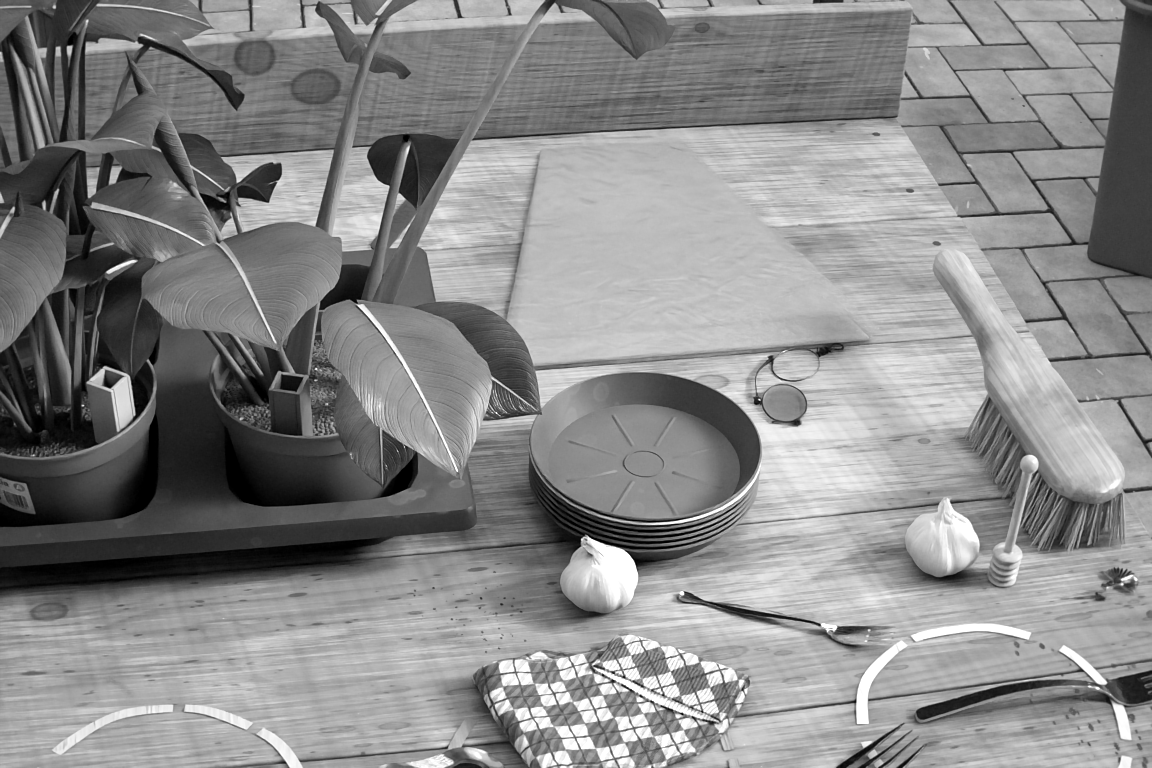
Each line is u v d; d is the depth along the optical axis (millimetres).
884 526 1279
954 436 1362
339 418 1102
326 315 1009
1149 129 2820
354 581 1221
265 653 1165
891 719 1133
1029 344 1459
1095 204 2965
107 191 1078
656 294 1494
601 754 1097
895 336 1462
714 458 1286
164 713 1120
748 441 1284
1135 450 2618
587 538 1187
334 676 1151
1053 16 3778
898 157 1690
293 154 1662
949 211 1617
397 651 1171
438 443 981
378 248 1222
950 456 1343
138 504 1229
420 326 1030
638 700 1133
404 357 1009
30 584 1208
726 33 1663
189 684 1140
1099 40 3700
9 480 1156
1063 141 3343
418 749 1107
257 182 1271
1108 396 2724
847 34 1684
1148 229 2927
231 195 1213
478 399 999
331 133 1660
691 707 1128
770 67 1693
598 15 1256
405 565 1235
